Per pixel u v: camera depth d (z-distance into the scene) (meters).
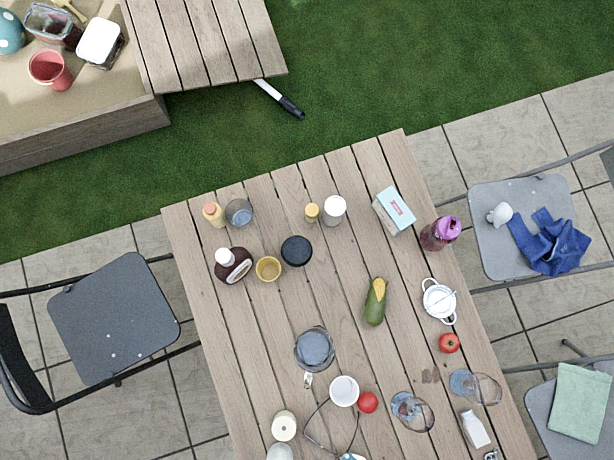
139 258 1.799
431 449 1.417
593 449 1.687
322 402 1.439
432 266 1.511
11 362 1.489
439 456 1.413
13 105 2.254
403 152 1.576
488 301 2.229
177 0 2.200
